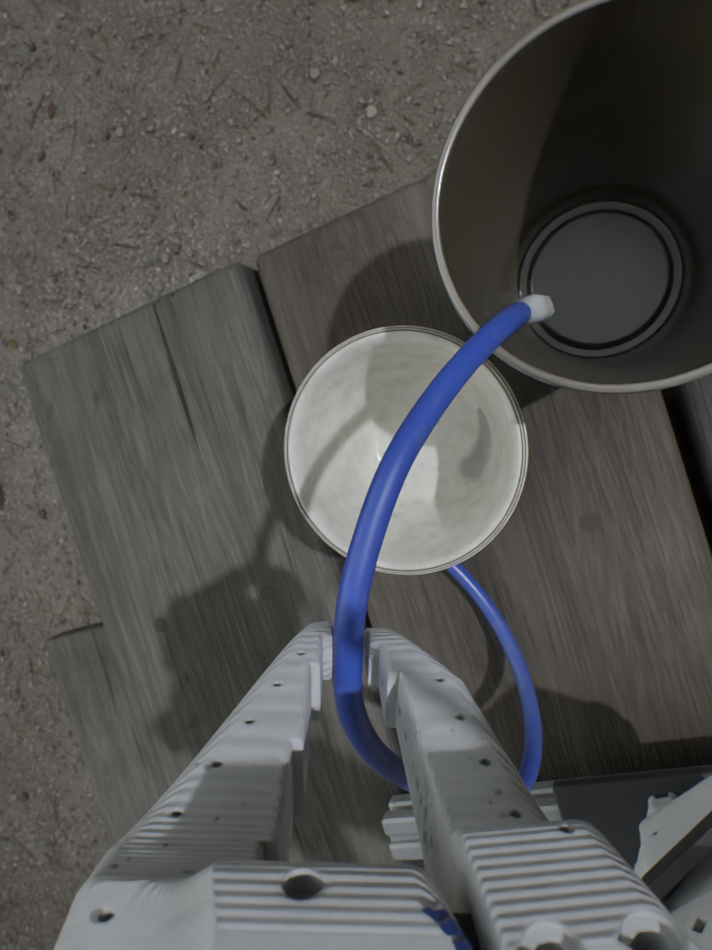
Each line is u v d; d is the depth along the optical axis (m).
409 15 0.961
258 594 0.306
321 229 0.275
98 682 0.748
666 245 0.231
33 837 1.436
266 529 0.301
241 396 0.297
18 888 1.473
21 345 1.280
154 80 1.114
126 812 0.757
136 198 1.153
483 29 0.930
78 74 1.163
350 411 0.247
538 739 0.226
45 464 1.295
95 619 1.300
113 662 0.736
